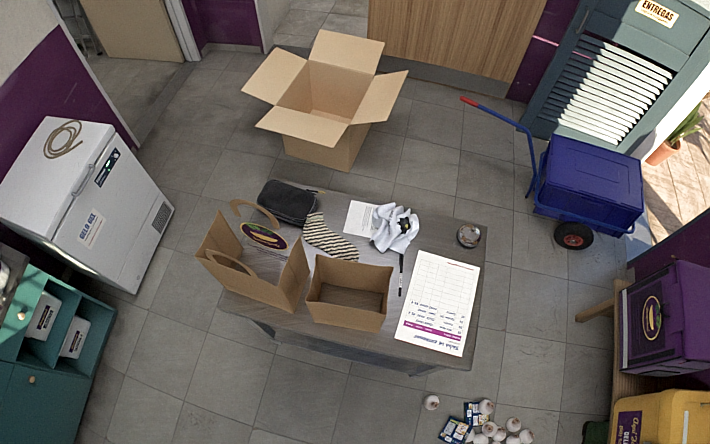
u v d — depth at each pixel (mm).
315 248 1162
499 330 1883
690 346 978
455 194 2278
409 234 1157
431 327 1043
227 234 1002
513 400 1704
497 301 1959
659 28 1433
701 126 2778
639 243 2134
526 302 1954
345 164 2255
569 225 1934
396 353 1015
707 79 1554
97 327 1728
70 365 1615
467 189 2297
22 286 1108
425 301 1079
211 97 2664
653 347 1166
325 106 2515
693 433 863
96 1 2347
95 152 1362
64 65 1548
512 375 1766
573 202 1862
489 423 1572
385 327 1050
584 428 1588
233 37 2809
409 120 2560
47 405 1258
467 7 2078
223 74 2792
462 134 2514
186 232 2127
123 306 1897
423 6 2163
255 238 1014
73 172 1299
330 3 3318
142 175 1745
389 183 2306
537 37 2151
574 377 1745
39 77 1408
